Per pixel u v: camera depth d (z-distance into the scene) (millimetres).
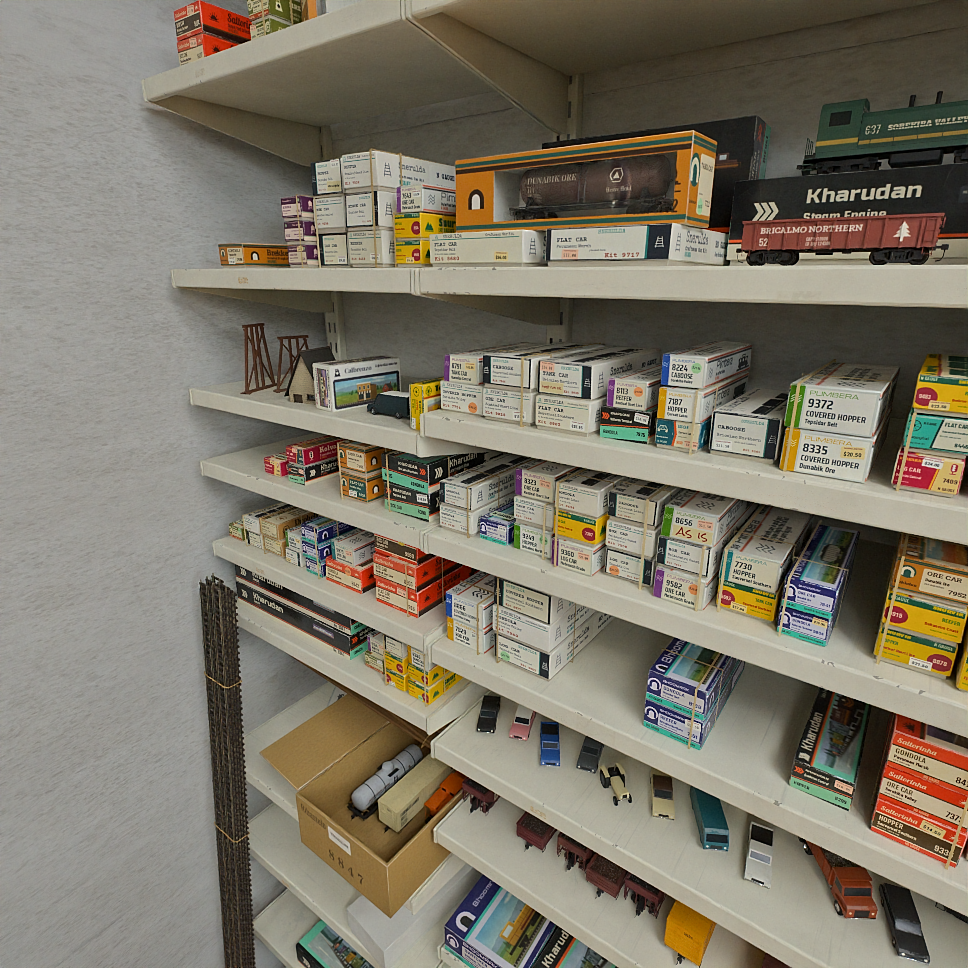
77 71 687
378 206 562
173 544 884
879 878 544
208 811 1022
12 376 692
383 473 662
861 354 583
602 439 491
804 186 467
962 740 405
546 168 492
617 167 452
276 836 1022
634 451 461
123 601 842
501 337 820
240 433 937
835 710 525
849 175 449
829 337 595
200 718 975
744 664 615
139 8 724
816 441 398
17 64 645
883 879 543
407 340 922
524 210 512
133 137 744
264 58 584
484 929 785
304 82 687
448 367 575
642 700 575
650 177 437
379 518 657
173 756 949
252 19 610
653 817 605
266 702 1078
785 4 486
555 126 665
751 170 527
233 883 980
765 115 579
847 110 451
